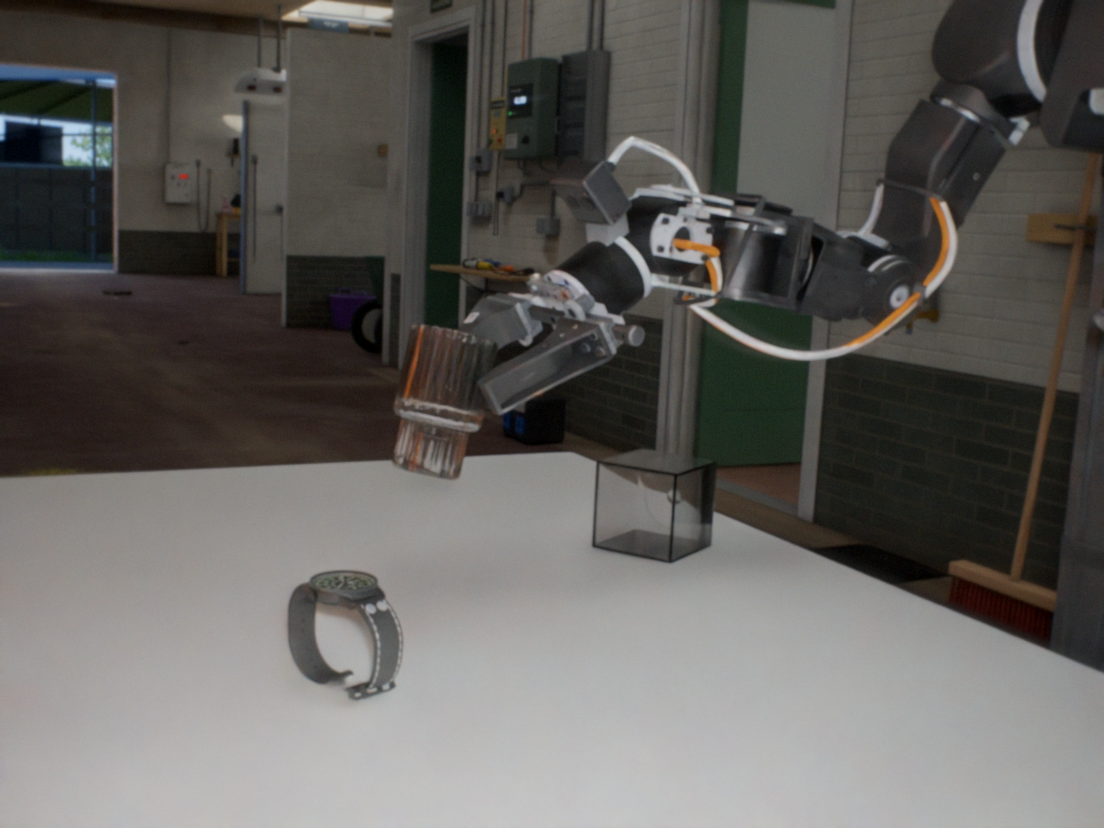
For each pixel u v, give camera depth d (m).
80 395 6.339
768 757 0.646
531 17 6.136
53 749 0.612
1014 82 0.937
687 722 0.688
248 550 0.990
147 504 1.123
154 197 17.246
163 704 0.676
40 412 5.781
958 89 0.963
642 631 0.839
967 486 3.666
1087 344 0.894
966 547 3.676
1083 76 0.858
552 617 0.860
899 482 3.925
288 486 1.224
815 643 0.830
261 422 5.798
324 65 10.221
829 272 0.939
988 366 3.578
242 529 1.053
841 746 0.663
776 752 0.652
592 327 0.798
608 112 5.489
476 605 0.879
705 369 5.105
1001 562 3.556
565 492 1.257
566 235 5.880
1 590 0.855
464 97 7.733
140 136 17.024
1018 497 3.493
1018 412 3.484
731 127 4.972
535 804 0.582
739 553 1.052
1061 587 0.921
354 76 10.355
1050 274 3.366
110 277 16.189
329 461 4.975
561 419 5.589
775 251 0.929
